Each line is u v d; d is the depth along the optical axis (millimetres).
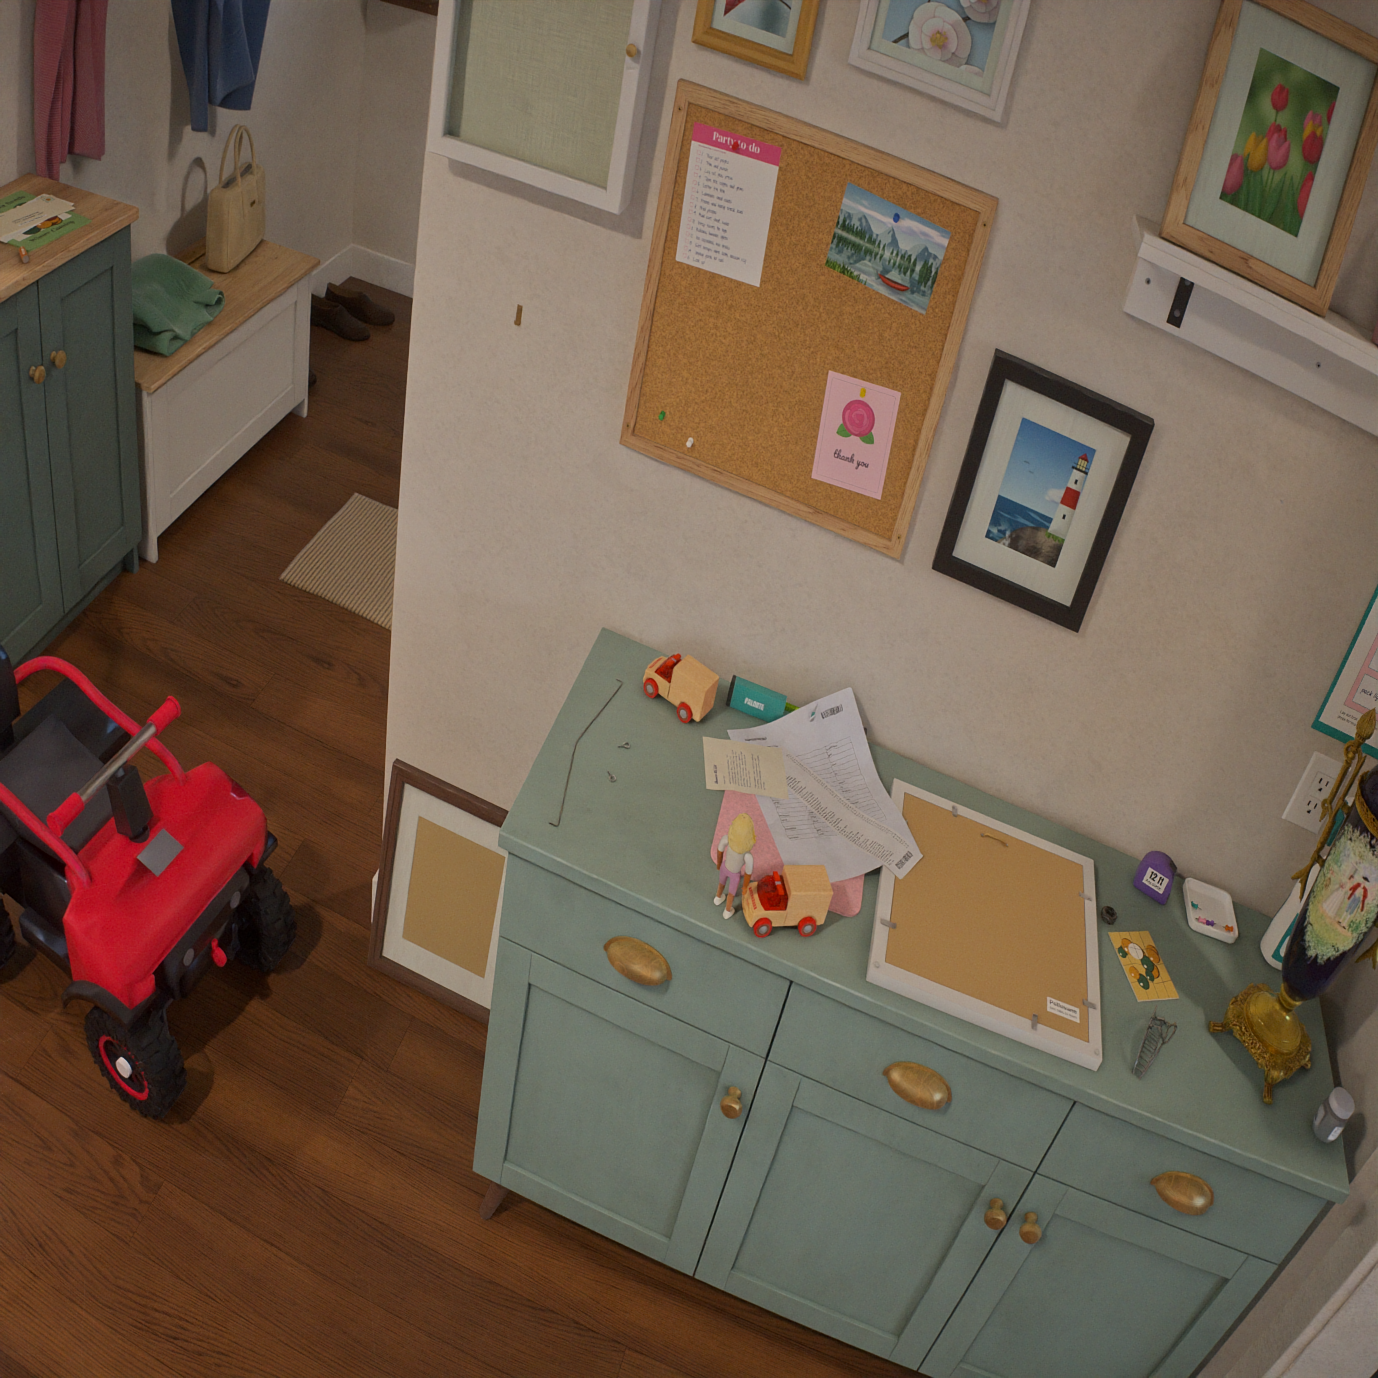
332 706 2870
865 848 1678
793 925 1552
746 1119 1726
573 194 1568
